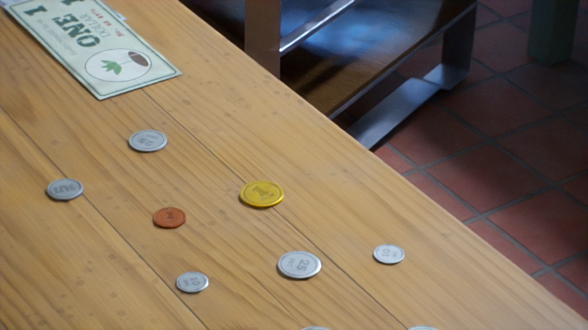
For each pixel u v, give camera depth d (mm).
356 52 2189
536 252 2034
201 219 828
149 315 755
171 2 1058
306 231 820
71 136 901
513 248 2041
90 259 794
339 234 818
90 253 799
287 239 813
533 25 2482
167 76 964
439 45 2545
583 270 2001
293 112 930
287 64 2154
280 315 756
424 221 830
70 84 955
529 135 2297
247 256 799
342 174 870
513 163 2227
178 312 757
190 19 1036
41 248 802
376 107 2306
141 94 946
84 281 778
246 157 884
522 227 2085
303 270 787
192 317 754
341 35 2234
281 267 789
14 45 999
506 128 2314
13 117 919
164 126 913
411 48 2211
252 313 757
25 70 970
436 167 2214
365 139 2224
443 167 2214
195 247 805
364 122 2267
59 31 1012
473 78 2448
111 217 828
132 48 995
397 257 799
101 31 1013
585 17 2646
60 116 921
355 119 2329
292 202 844
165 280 780
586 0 2704
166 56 989
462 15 2336
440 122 2326
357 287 778
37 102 935
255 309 760
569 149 2264
